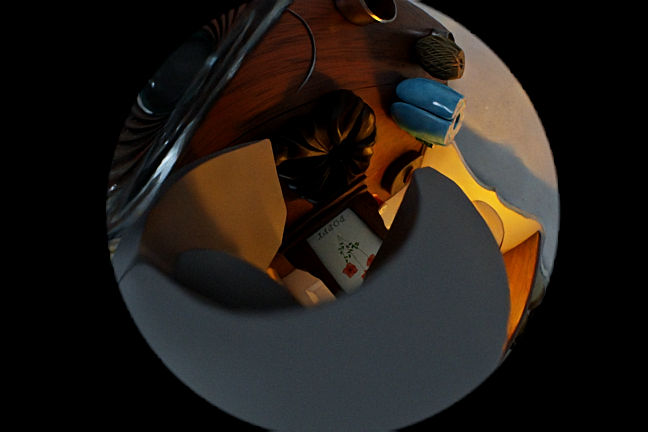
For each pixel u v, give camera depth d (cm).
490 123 22.4
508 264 15.3
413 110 12.0
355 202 21.1
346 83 9.9
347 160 14.2
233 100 6.3
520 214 13.3
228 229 5.3
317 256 18.2
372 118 11.7
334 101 9.0
